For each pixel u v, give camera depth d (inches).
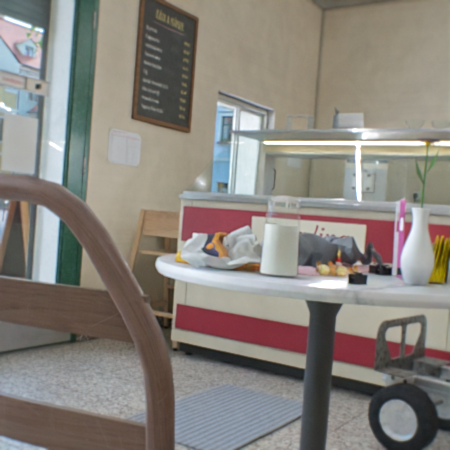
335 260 49.53
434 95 222.83
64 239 144.98
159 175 171.43
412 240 42.79
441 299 37.94
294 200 41.02
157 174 170.70
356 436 99.01
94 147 150.53
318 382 49.47
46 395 107.89
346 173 216.46
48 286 22.10
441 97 221.51
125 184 160.48
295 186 238.63
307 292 37.34
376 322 118.96
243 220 134.51
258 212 132.57
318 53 246.33
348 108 240.14
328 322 49.40
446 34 221.03
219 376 128.96
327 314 49.28
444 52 221.28
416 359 105.95
